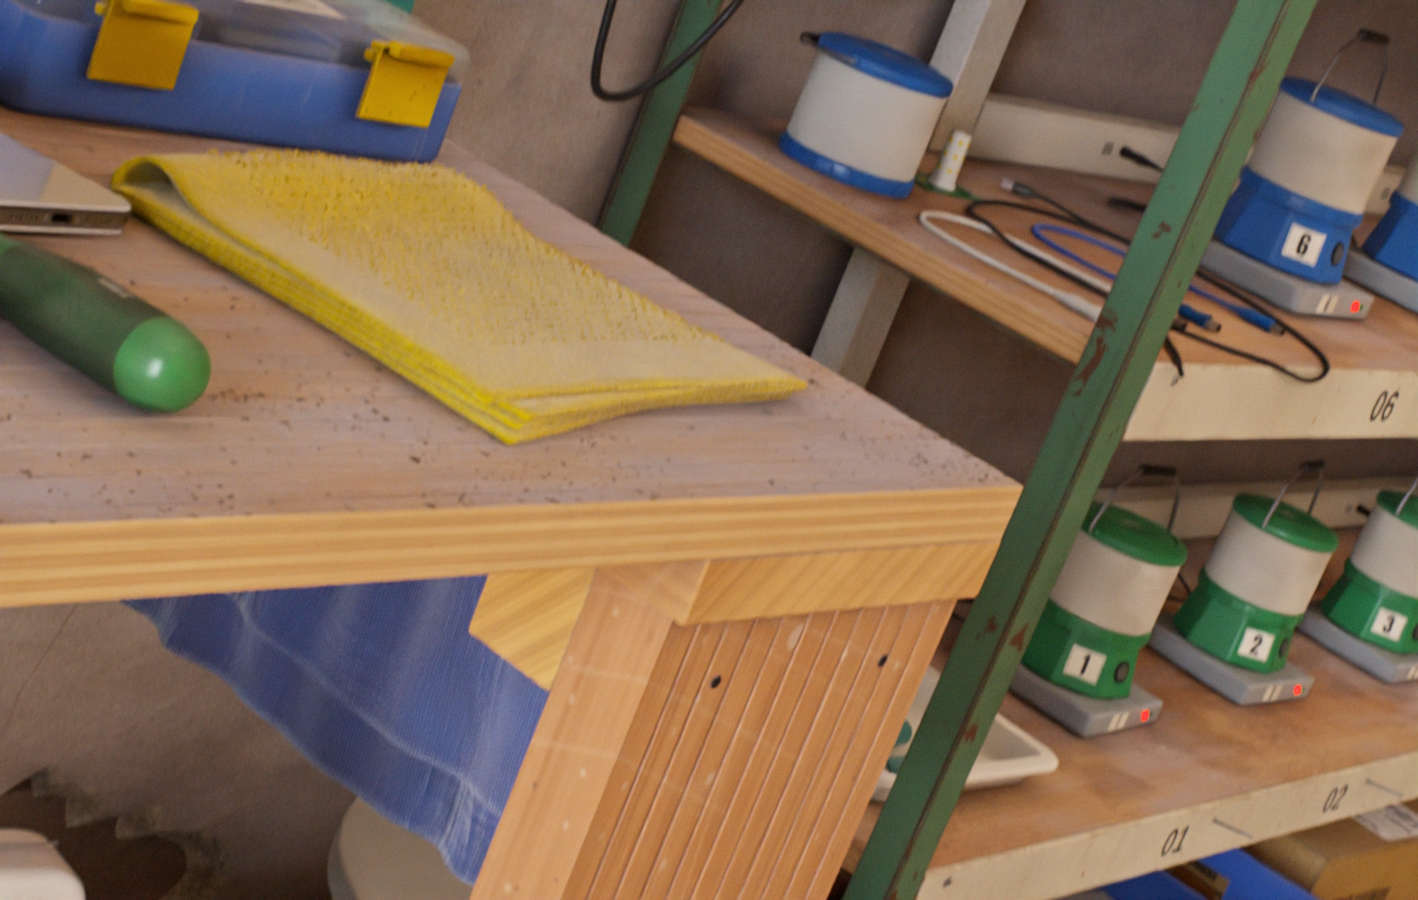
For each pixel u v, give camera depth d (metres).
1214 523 2.578
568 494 0.619
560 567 0.623
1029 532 1.525
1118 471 2.470
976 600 1.548
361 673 0.972
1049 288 1.572
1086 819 1.785
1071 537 1.535
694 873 0.749
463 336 0.677
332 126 0.829
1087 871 1.789
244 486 0.550
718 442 0.701
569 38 1.630
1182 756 1.971
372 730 1.009
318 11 0.823
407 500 0.577
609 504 0.625
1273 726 2.115
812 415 0.760
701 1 1.673
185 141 0.788
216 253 0.684
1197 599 2.180
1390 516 2.349
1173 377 1.530
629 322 0.750
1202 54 2.212
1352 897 2.558
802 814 0.779
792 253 1.914
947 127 1.910
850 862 1.610
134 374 0.557
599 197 1.724
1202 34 2.196
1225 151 1.448
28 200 0.642
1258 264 1.841
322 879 1.858
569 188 1.697
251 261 0.679
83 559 0.507
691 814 0.732
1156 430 1.547
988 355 2.190
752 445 0.710
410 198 0.773
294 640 0.996
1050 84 2.063
